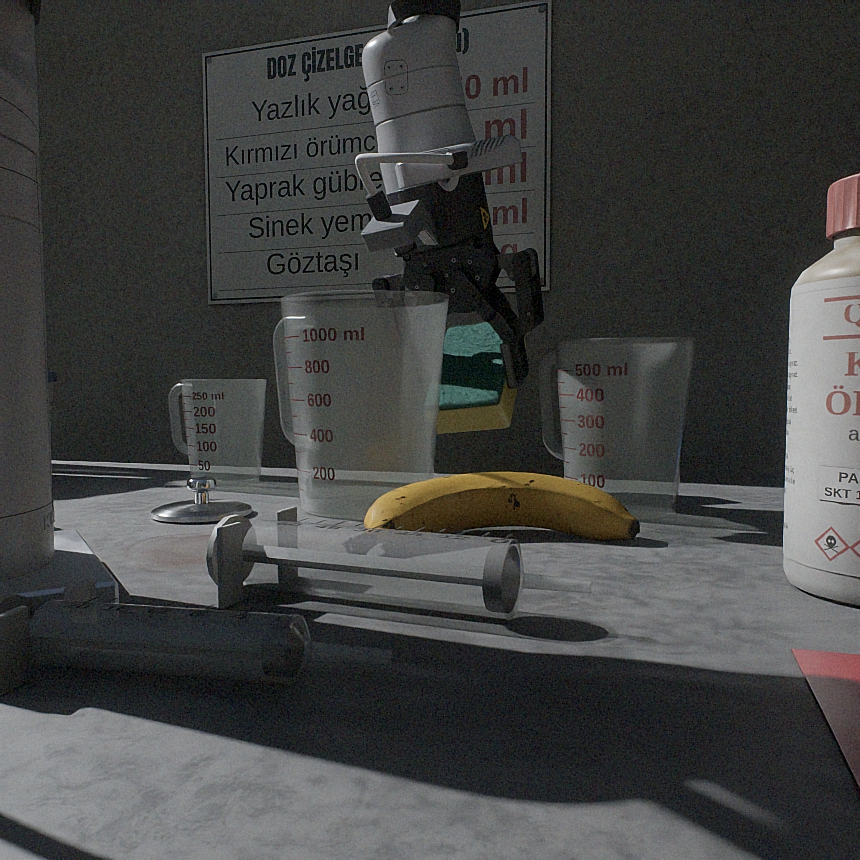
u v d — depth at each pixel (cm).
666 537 44.6
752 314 74.1
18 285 29.5
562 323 79.7
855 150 70.5
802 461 32.1
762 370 74.1
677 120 75.0
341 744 19.2
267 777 17.6
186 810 16.3
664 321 76.6
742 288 74.2
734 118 73.4
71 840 15.2
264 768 18.0
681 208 75.4
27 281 30.1
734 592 32.9
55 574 30.1
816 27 70.8
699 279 75.3
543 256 79.6
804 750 18.8
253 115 88.7
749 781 17.3
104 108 95.3
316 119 86.4
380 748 19.0
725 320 74.9
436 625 28.6
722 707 21.3
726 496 60.5
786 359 73.4
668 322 76.5
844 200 31.3
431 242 55.3
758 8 72.1
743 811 16.1
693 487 65.8
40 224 31.6
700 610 30.3
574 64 77.6
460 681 23.2
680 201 75.4
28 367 30.2
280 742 19.3
